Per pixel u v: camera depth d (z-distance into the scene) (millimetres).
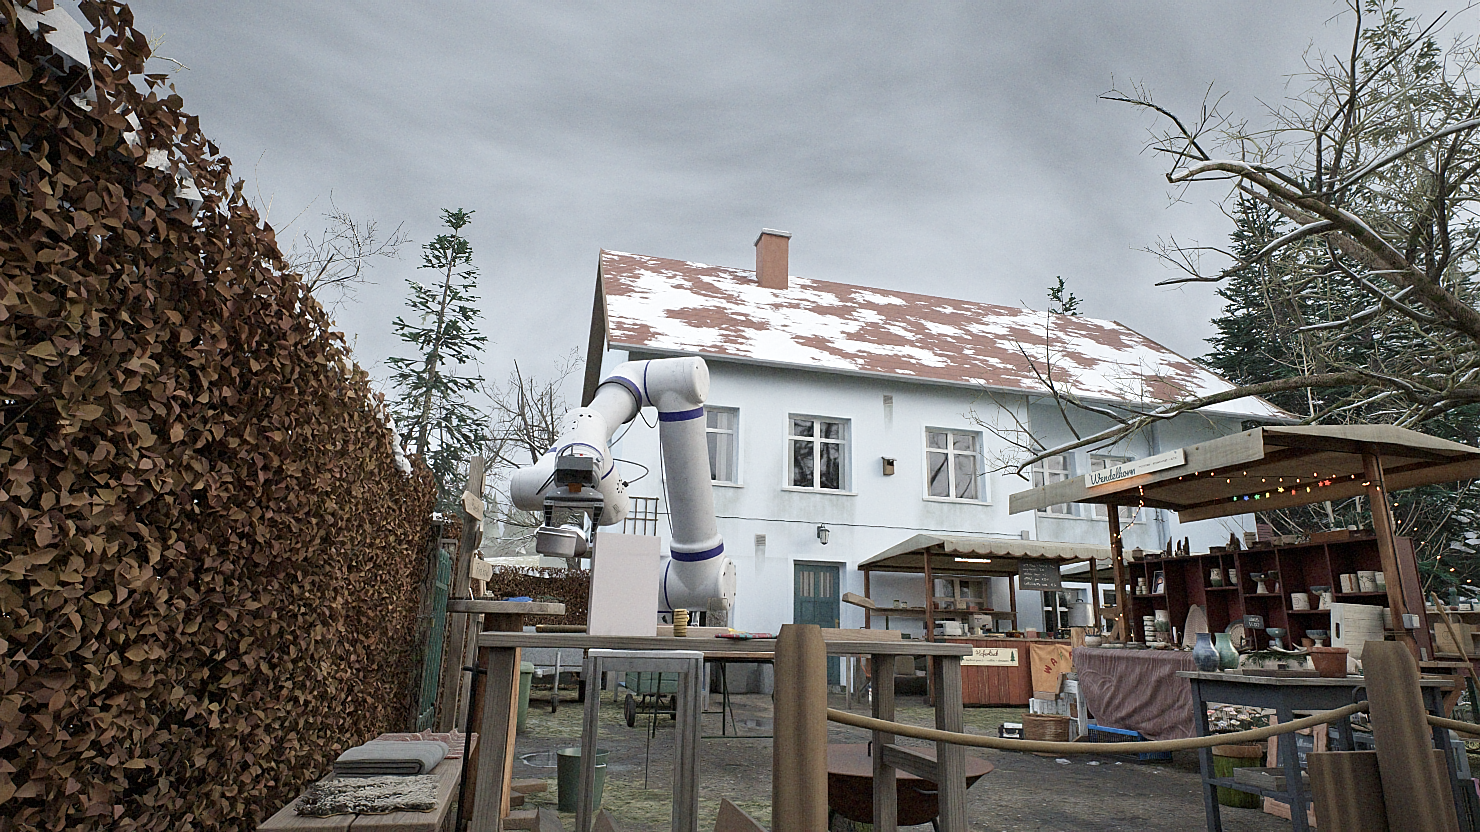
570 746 6060
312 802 1920
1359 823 1092
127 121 1183
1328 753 1106
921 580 13131
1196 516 7245
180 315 1341
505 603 3523
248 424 1686
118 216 1188
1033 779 5149
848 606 12685
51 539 1075
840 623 12737
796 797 849
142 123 1253
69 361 1117
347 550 2997
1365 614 4733
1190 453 5098
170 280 1359
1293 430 4655
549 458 1795
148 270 1267
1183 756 6362
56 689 1185
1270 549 5681
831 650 1447
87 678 1278
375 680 3389
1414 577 4908
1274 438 4856
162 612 1444
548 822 1457
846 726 7832
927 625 10584
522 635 1317
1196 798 4659
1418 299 8003
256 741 2170
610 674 11498
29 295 1008
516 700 3715
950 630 10577
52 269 1051
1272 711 4887
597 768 3970
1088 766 5737
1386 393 7023
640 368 2198
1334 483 5955
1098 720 6325
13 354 974
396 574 3946
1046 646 10575
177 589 1485
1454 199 7684
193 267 1522
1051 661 10518
